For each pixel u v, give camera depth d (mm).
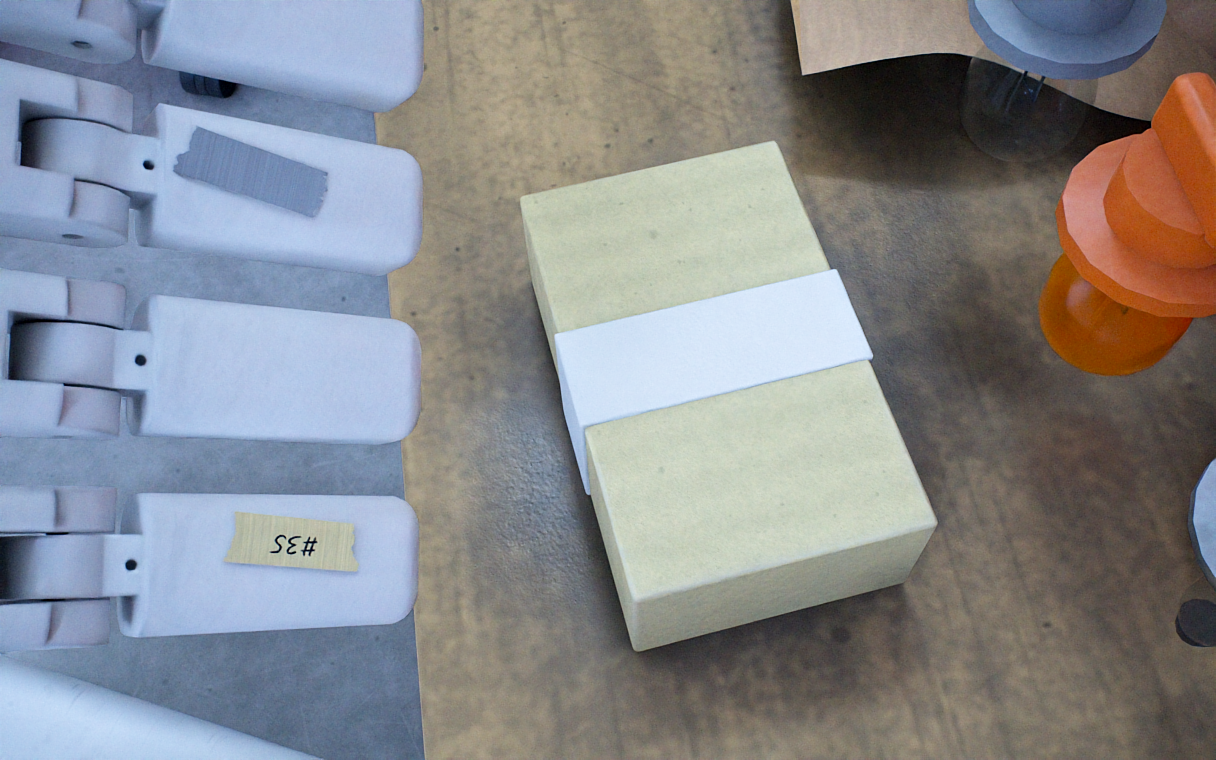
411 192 136
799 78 290
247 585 121
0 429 112
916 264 264
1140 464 240
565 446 244
